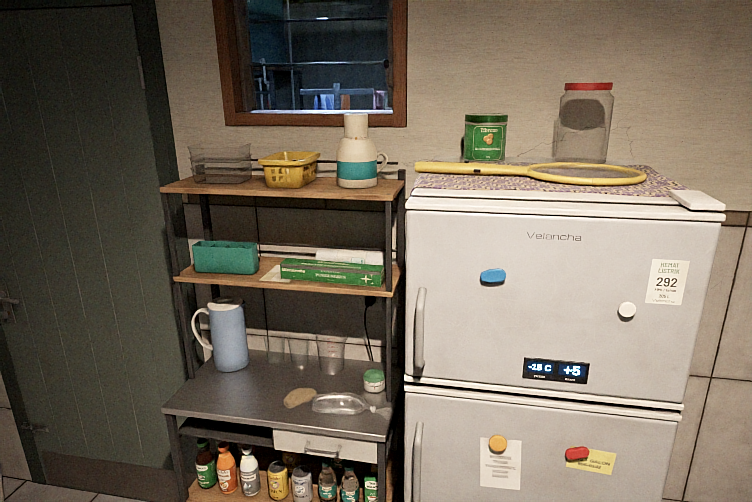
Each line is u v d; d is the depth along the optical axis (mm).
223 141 1675
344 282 1482
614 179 1037
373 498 1583
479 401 1057
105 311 1995
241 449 1787
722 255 1478
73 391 2172
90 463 2294
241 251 1535
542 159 1391
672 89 1368
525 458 1078
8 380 2229
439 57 1459
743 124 1361
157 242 1844
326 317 1812
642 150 1431
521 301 967
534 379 1014
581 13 1353
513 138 1490
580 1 1345
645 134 1416
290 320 1847
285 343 1883
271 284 1495
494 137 1326
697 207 859
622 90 1393
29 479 2430
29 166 1849
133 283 1924
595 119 1429
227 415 1499
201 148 1699
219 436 1578
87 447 2266
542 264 936
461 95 1480
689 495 1750
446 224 948
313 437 1471
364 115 1380
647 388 972
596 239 902
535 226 916
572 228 904
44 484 2406
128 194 1803
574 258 920
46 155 1820
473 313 995
